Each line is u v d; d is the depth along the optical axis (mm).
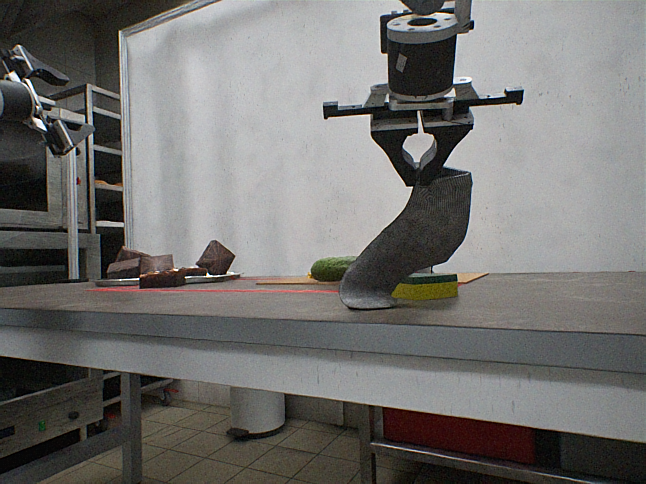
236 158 1367
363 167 1170
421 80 354
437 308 422
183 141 1471
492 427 1239
